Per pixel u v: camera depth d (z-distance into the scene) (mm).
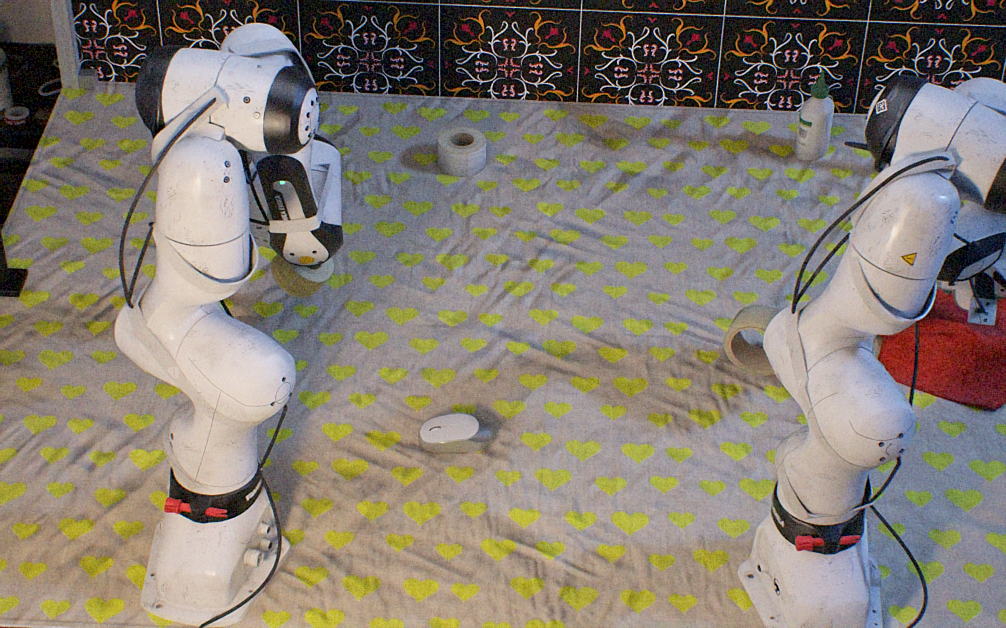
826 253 3216
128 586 2624
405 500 2756
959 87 2422
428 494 2766
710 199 3331
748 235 3252
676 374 2975
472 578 2642
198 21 3503
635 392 2941
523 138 3467
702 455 2836
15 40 4289
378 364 2984
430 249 3211
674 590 2629
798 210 3309
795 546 2531
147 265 3168
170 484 2593
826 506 2510
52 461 2810
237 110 2318
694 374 2975
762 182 3371
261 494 2622
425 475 2796
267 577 2579
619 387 2950
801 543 2518
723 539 2705
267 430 2866
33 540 2688
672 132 3488
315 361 2988
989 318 2797
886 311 2321
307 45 3520
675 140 3468
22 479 2780
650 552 2684
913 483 2796
